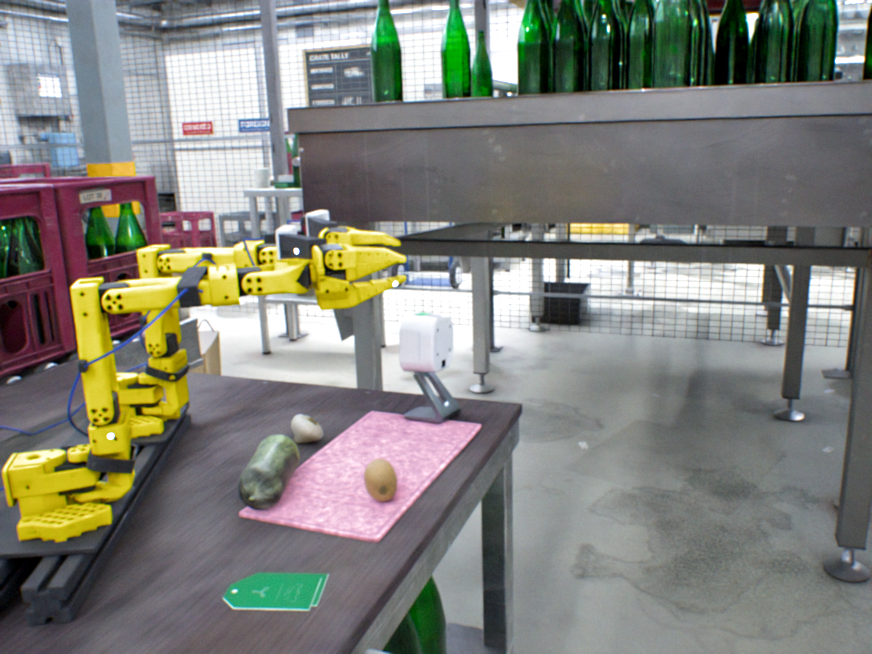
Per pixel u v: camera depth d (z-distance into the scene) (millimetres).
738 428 2747
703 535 2030
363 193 1817
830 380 3228
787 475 2361
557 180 1648
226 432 1139
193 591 734
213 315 4856
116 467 773
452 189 1736
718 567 1878
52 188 1513
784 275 3263
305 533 837
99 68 3930
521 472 2452
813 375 3301
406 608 795
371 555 789
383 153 1774
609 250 1832
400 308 4877
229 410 1233
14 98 8001
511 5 8456
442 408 1140
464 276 5915
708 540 2004
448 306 4888
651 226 7987
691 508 2178
